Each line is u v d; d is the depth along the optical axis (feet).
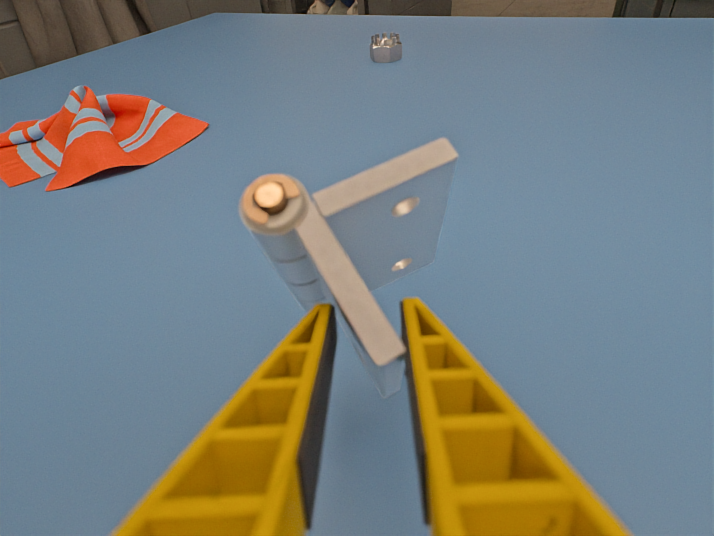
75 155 1.453
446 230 1.109
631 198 1.161
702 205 1.114
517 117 1.622
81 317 0.955
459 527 0.180
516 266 0.985
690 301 0.869
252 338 0.873
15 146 1.721
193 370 0.822
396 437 0.692
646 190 1.185
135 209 1.296
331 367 0.364
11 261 1.135
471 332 0.846
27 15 3.293
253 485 0.252
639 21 2.543
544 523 0.195
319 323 0.377
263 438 0.242
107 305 0.979
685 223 1.062
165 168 1.495
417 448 0.253
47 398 0.797
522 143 1.455
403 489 0.631
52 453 0.714
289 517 0.208
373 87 1.995
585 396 0.725
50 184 1.450
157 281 1.032
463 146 1.469
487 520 0.195
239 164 1.481
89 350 0.879
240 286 0.997
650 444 0.657
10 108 2.105
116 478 0.674
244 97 2.011
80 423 0.752
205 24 3.392
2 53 3.325
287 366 0.339
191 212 1.262
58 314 0.968
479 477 0.249
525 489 0.196
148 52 2.806
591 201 1.163
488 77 1.989
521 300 0.902
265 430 0.247
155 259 1.099
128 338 0.897
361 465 0.662
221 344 0.867
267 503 0.198
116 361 0.852
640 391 0.725
